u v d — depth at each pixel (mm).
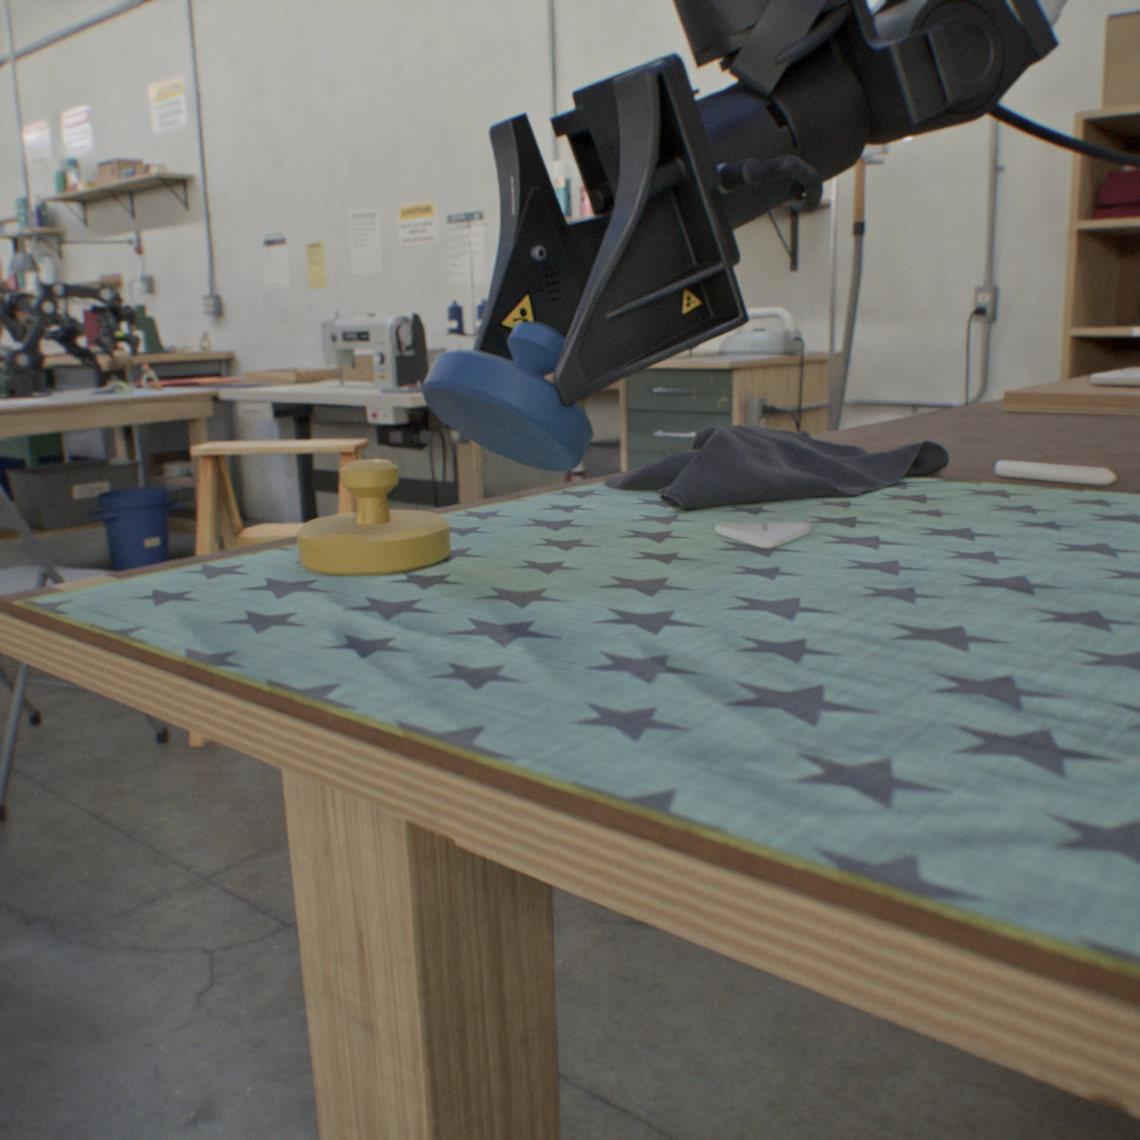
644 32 3838
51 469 4842
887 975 213
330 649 378
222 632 403
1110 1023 185
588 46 4003
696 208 414
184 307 6078
